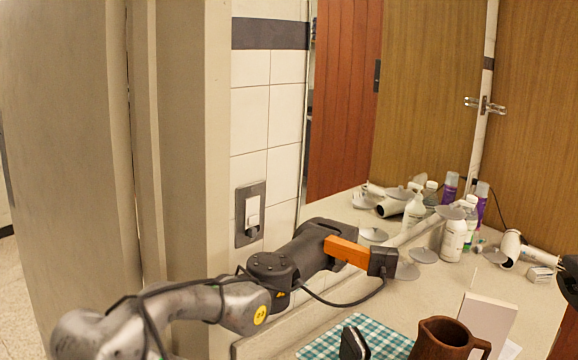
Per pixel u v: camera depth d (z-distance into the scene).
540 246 1.486
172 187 0.747
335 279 1.086
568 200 1.331
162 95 0.682
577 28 1.099
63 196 1.125
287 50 0.688
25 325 2.454
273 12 0.636
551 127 1.293
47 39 0.922
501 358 0.953
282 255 0.619
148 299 0.413
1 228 3.438
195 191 0.700
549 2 1.129
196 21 0.563
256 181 0.763
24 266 1.810
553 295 1.191
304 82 0.745
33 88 1.083
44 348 2.079
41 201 1.302
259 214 0.794
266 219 0.820
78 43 0.804
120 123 0.816
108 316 0.391
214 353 0.851
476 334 0.882
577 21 1.092
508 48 1.306
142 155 0.760
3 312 2.559
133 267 0.975
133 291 1.001
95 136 0.866
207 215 0.701
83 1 0.740
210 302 0.493
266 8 0.624
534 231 1.490
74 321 0.391
